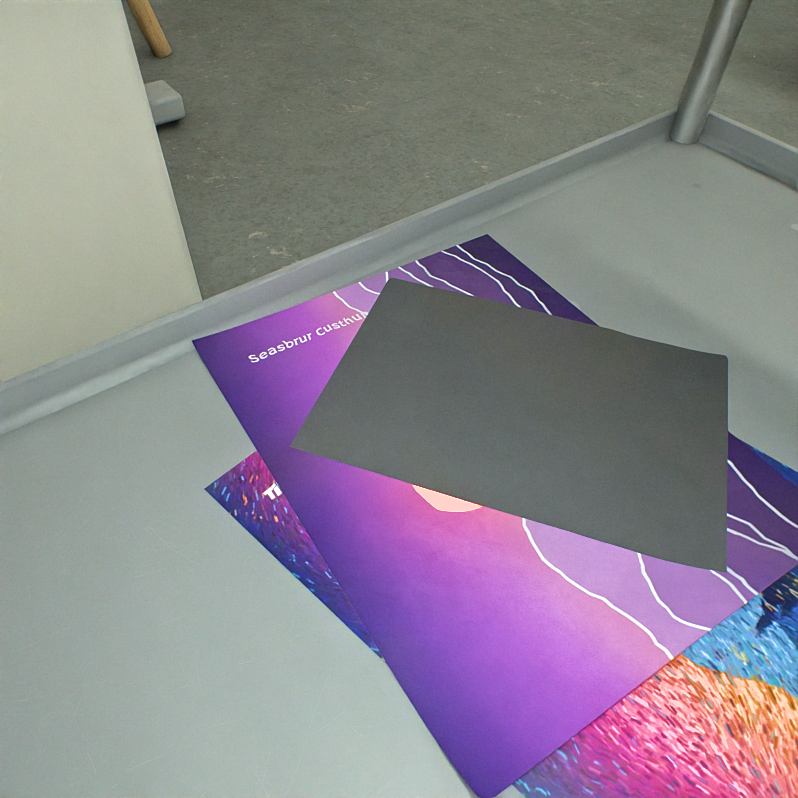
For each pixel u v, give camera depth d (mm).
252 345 375
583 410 346
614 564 288
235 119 878
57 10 286
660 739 242
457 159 820
